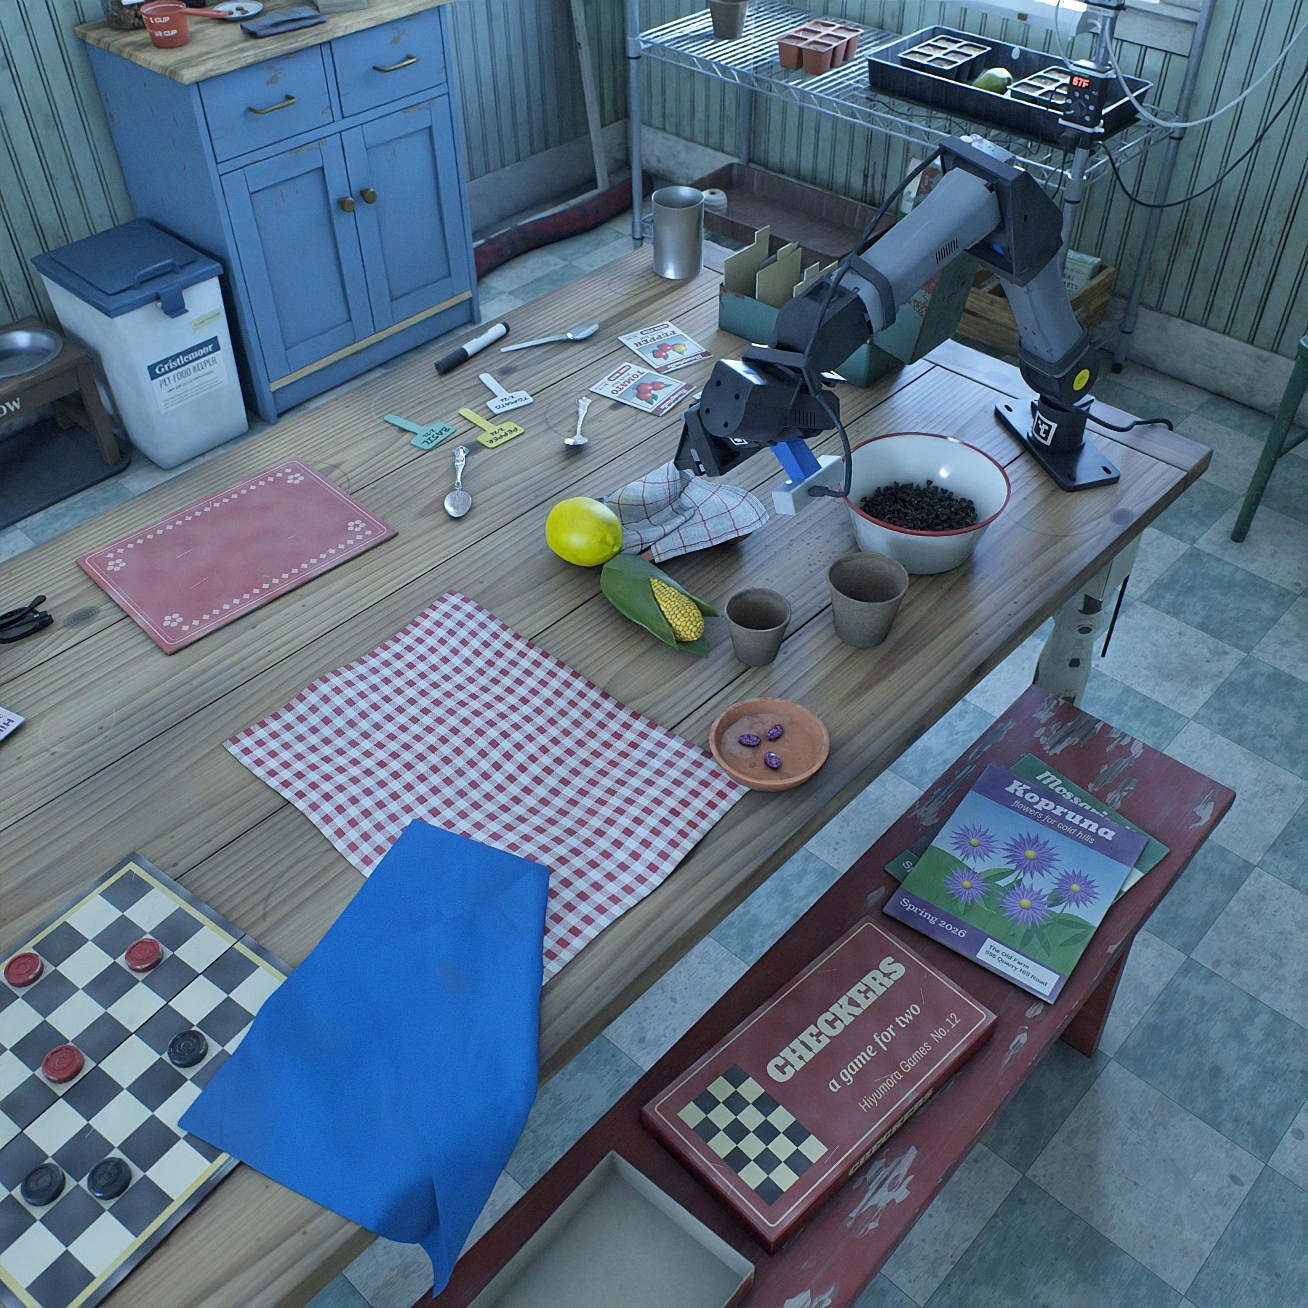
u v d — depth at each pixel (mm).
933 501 1481
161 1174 942
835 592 1305
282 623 1384
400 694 1303
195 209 2722
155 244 2767
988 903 1466
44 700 1303
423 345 3266
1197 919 1998
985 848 1522
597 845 1162
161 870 1148
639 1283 1176
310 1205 929
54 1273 891
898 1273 1618
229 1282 890
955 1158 1262
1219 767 2224
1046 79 2710
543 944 1088
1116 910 1470
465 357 1760
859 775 1225
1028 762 1626
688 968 1943
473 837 1168
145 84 2596
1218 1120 1760
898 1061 1299
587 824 1180
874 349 1677
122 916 1107
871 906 1477
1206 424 2984
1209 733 2281
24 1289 883
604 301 1886
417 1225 977
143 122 2685
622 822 1178
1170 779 1611
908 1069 1293
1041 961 1410
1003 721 1686
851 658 1338
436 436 1632
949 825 1548
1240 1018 1873
